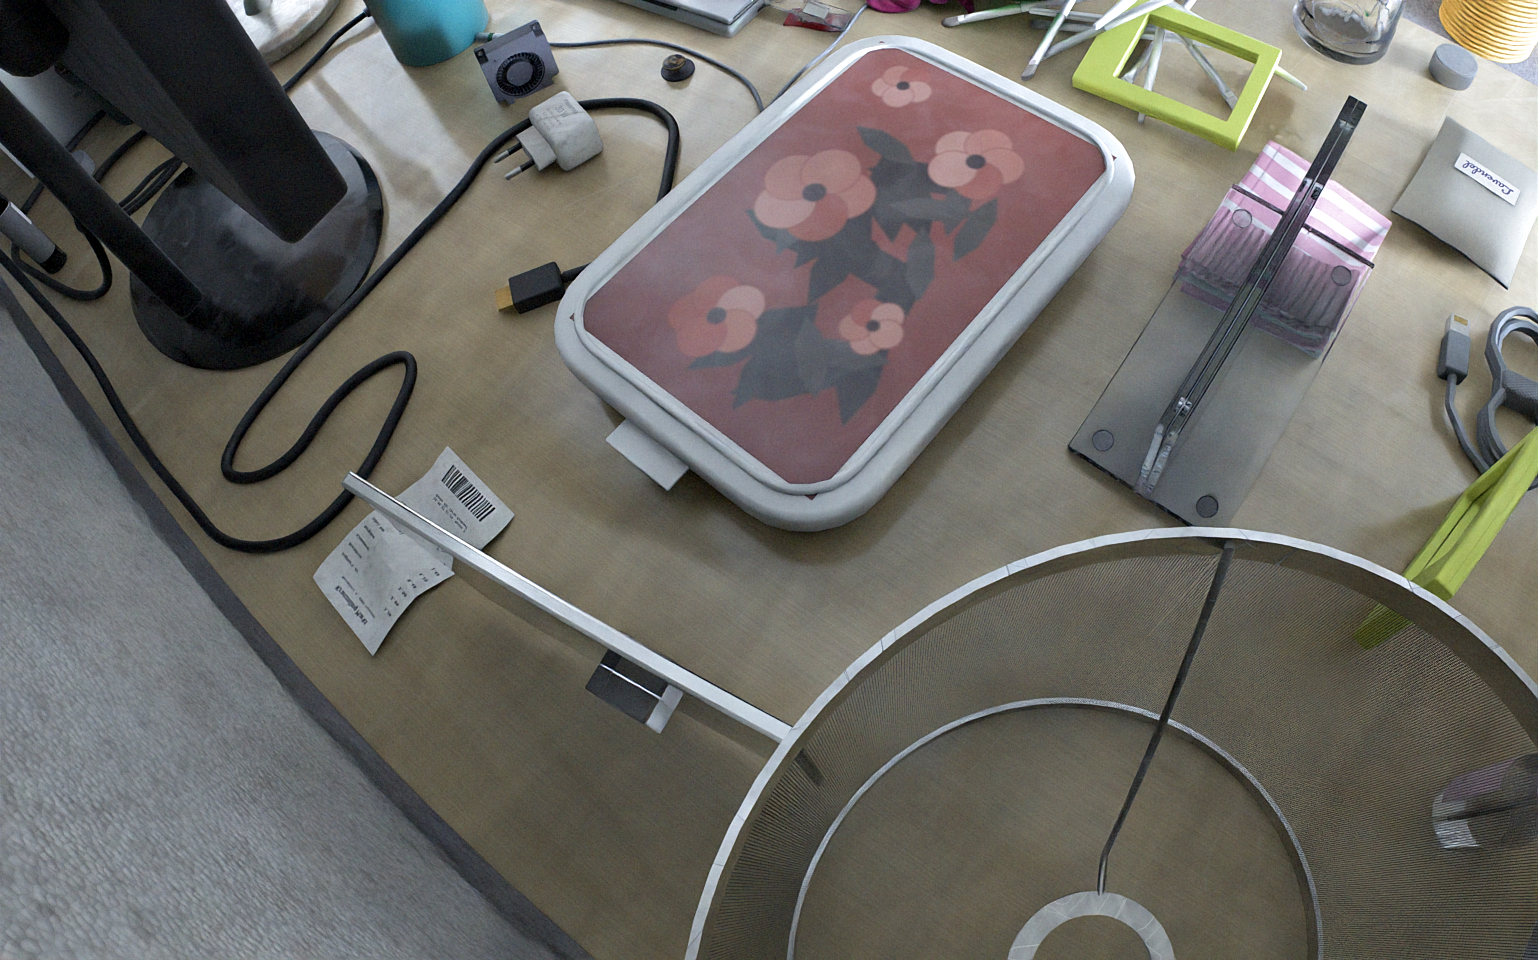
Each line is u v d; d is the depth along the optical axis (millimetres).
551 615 269
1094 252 466
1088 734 363
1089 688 371
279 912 213
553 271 483
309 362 489
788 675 387
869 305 413
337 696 401
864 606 397
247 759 294
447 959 272
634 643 261
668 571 413
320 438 465
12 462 331
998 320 404
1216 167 485
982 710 372
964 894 341
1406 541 381
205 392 490
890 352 401
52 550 295
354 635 414
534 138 517
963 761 364
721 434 392
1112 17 464
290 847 257
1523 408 394
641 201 512
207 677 333
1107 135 447
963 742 367
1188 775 350
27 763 171
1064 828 347
